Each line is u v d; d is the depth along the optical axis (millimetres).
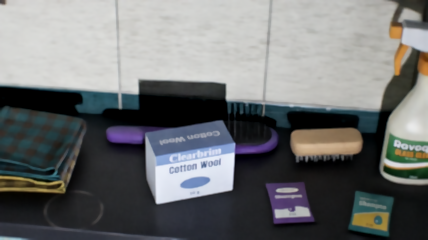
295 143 1122
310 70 1149
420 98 1044
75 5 1117
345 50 1128
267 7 1099
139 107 1205
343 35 1115
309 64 1144
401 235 1032
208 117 1206
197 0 1101
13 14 1132
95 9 1119
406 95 1161
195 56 1150
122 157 1138
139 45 1146
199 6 1106
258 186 1099
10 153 1073
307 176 1119
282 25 1113
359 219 1046
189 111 1203
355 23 1103
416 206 1077
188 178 1057
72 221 1033
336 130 1146
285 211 1054
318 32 1115
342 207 1071
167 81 1176
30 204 1054
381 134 1202
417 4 1080
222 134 1061
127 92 1192
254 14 1107
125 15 1121
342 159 1151
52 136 1106
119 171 1114
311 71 1150
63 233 1025
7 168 1056
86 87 1192
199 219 1045
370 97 1167
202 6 1105
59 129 1118
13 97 1211
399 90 1157
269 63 1148
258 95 1179
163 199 1063
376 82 1153
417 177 1100
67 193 1074
